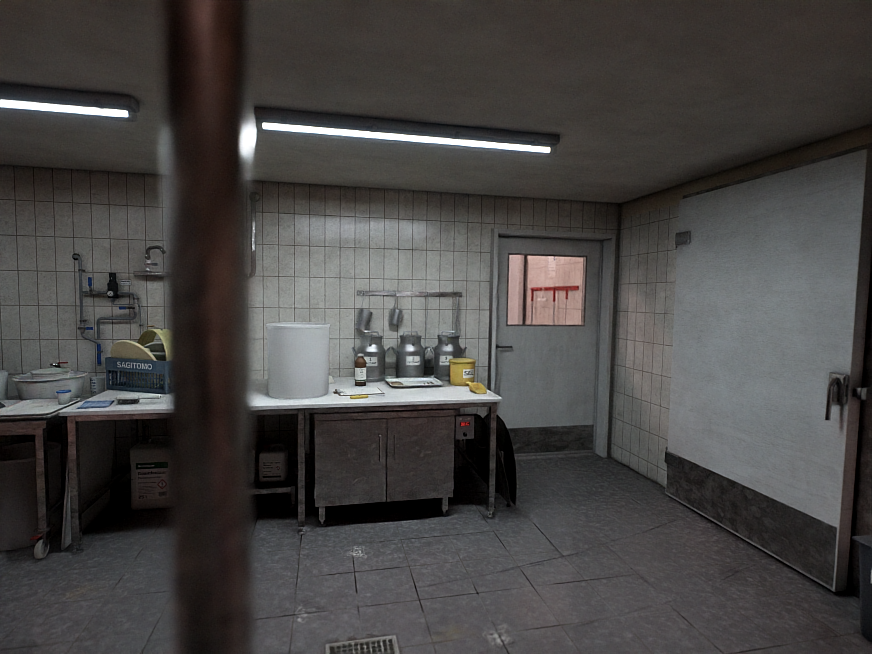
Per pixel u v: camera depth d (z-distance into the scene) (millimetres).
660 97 2098
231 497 610
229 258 592
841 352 2423
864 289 2364
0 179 3386
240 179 600
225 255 588
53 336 3520
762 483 2861
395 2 1450
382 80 1974
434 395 3238
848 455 2413
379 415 3059
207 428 589
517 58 1777
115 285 3518
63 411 2652
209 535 598
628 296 4289
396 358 3861
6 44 1731
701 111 2246
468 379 3588
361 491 3091
